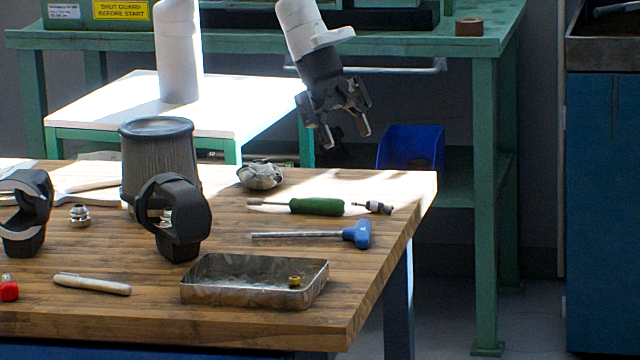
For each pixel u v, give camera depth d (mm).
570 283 4390
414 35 4386
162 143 2928
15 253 2828
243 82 3728
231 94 3635
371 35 4405
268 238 2871
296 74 4996
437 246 5061
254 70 5021
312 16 2969
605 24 4550
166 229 2800
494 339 4506
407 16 4424
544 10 4779
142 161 2937
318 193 3090
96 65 5006
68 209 3057
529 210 4968
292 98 3640
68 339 2652
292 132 5055
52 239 2908
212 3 4445
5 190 3162
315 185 3135
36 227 2805
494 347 4513
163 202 2943
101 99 3634
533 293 4924
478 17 4370
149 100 3613
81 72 5144
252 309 2573
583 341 4431
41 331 2606
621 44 4168
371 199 3046
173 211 2710
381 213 2971
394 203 3020
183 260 2776
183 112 3512
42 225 2802
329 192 3093
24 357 2662
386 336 3213
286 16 2970
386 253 2781
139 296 2642
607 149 4261
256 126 3471
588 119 4248
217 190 3129
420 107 4944
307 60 2959
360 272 2703
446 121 4940
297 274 2700
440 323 4738
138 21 4516
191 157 2967
